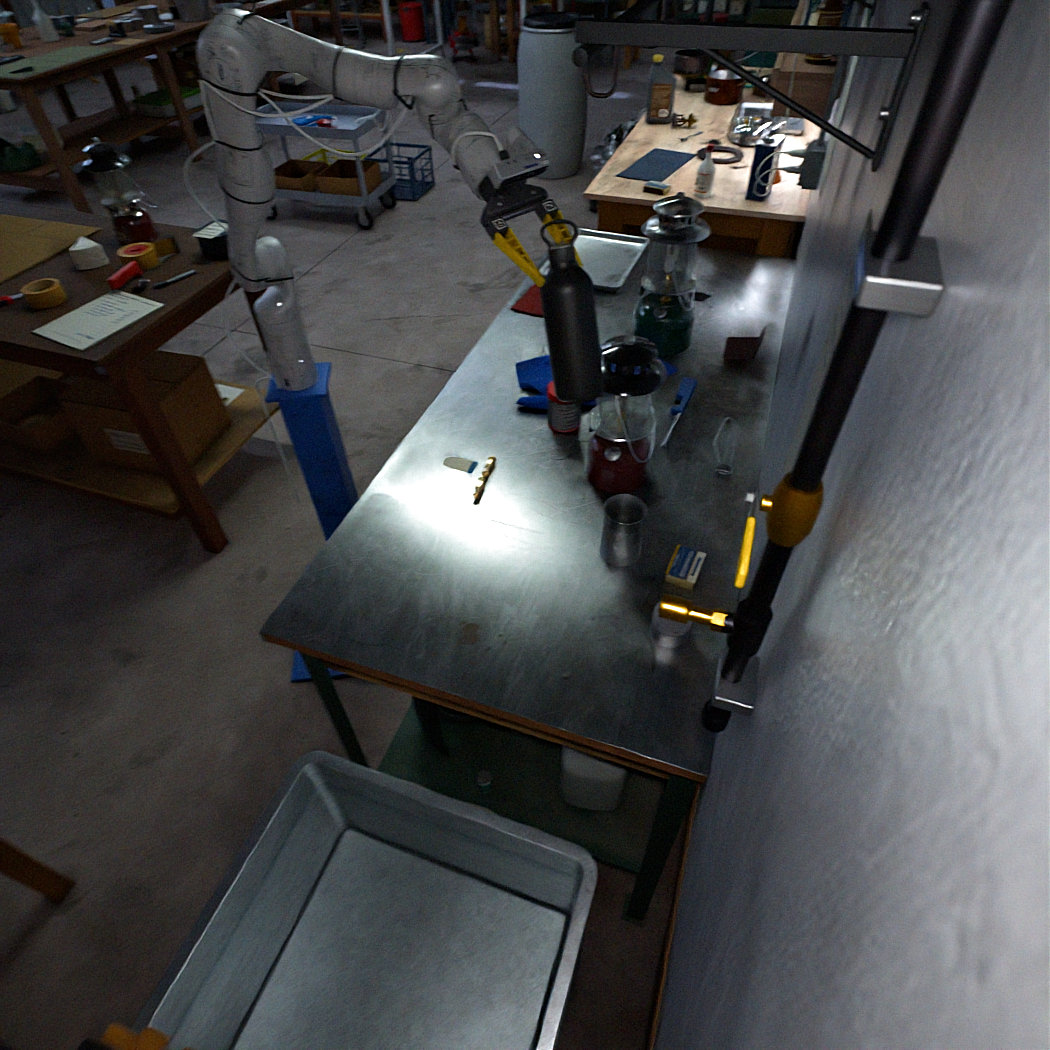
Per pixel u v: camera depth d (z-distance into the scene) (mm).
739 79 2807
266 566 2415
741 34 676
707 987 546
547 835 920
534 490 1347
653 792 1612
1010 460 220
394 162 4654
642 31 703
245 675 2100
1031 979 147
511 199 985
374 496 1348
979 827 184
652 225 1514
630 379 1162
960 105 309
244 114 1053
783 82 1831
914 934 207
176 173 5367
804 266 1567
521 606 1145
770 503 511
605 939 1573
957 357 300
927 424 320
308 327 3601
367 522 1297
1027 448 210
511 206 982
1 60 4465
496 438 1467
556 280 964
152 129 5350
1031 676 177
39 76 4199
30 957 1578
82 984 1538
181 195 5024
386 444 2885
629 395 1156
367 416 3029
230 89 1014
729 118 2744
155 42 4959
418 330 3549
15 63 4416
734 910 510
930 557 273
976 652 211
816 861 329
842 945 266
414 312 3685
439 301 3765
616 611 1133
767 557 546
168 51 8602
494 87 6951
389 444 2885
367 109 4342
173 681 2092
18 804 1834
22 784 1873
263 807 1810
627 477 1306
